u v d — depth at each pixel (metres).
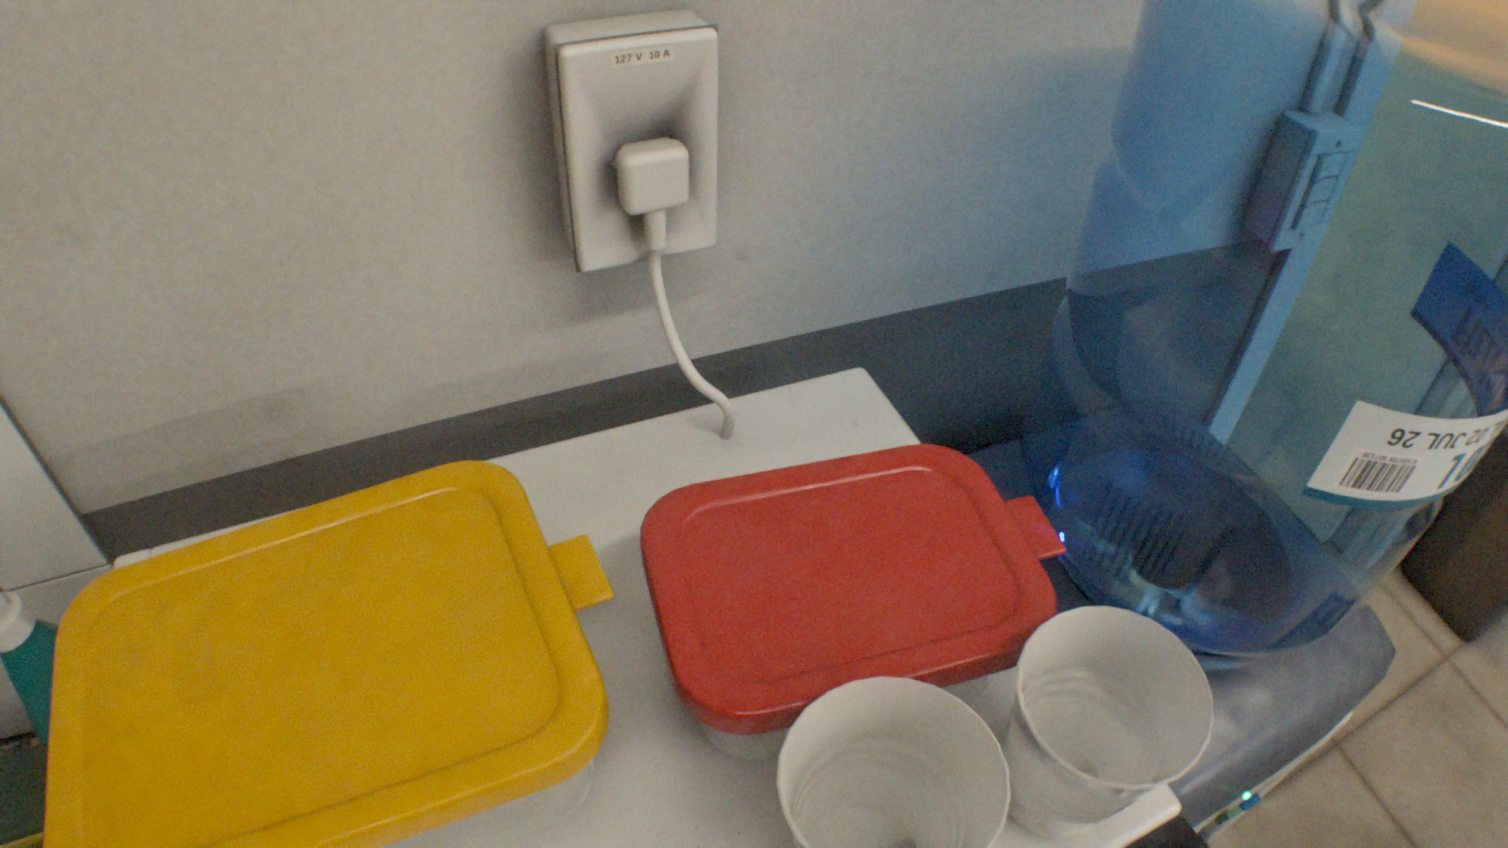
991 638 0.309
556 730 0.266
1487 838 1.310
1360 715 1.524
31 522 0.417
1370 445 0.340
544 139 0.423
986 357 0.682
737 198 0.494
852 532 0.347
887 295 0.594
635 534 0.421
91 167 0.329
